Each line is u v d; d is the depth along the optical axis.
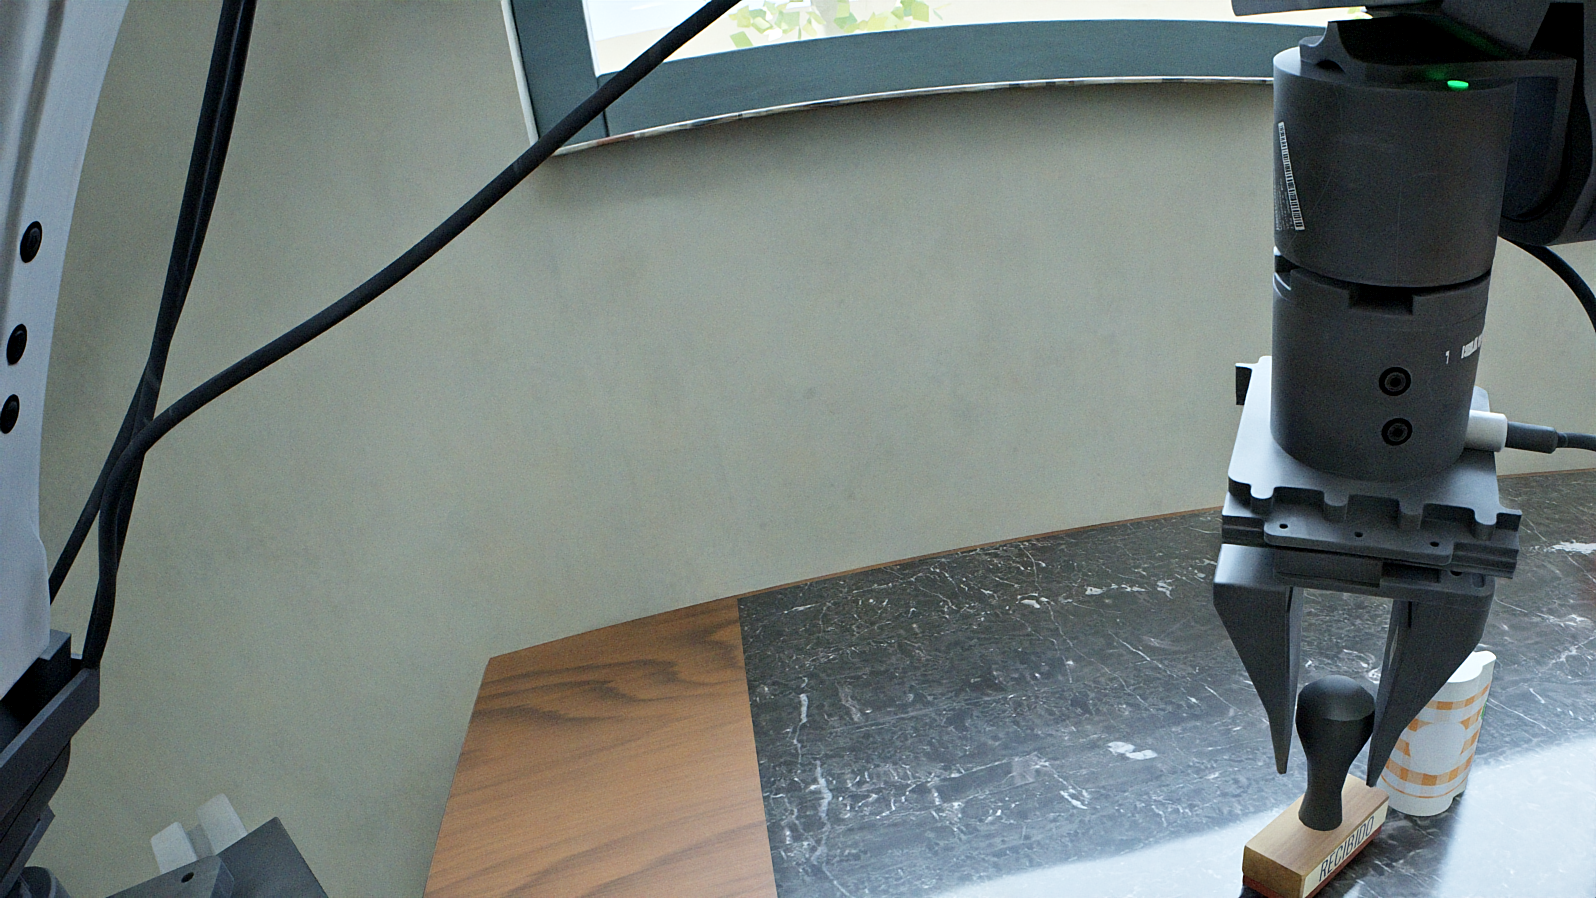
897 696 0.454
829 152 0.423
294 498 0.441
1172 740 0.416
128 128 0.296
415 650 0.520
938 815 0.388
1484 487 0.249
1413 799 0.368
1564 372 0.614
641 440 0.490
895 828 0.384
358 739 0.540
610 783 0.422
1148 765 0.404
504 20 0.335
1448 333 0.218
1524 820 0.367
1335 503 0.250
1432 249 0.199
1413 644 0.269
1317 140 0.189
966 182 0.451
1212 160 0.472
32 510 0.162
